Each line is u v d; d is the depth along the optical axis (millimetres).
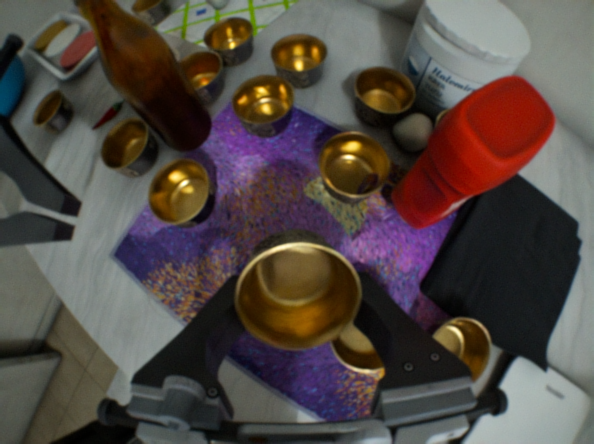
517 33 198
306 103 314
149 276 268
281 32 348
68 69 347
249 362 247
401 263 266
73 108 325
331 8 361
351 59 331
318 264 176
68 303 262
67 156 312
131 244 277
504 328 239
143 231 280
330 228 276
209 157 299
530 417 203
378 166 268
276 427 75
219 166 296
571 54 223
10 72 288
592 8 160
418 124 263
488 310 247
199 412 90
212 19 362
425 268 264
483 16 203
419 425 88
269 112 306
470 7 206
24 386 808
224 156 299
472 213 265
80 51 346
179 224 244
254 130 280
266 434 74
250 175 292
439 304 247
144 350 251
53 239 100
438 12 201
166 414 77
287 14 359
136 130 292
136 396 92
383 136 302
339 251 271
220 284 265
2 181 310
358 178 284
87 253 277
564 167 290
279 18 356
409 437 84
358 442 71
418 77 271
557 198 280
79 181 301
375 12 358
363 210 280
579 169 289
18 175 92
